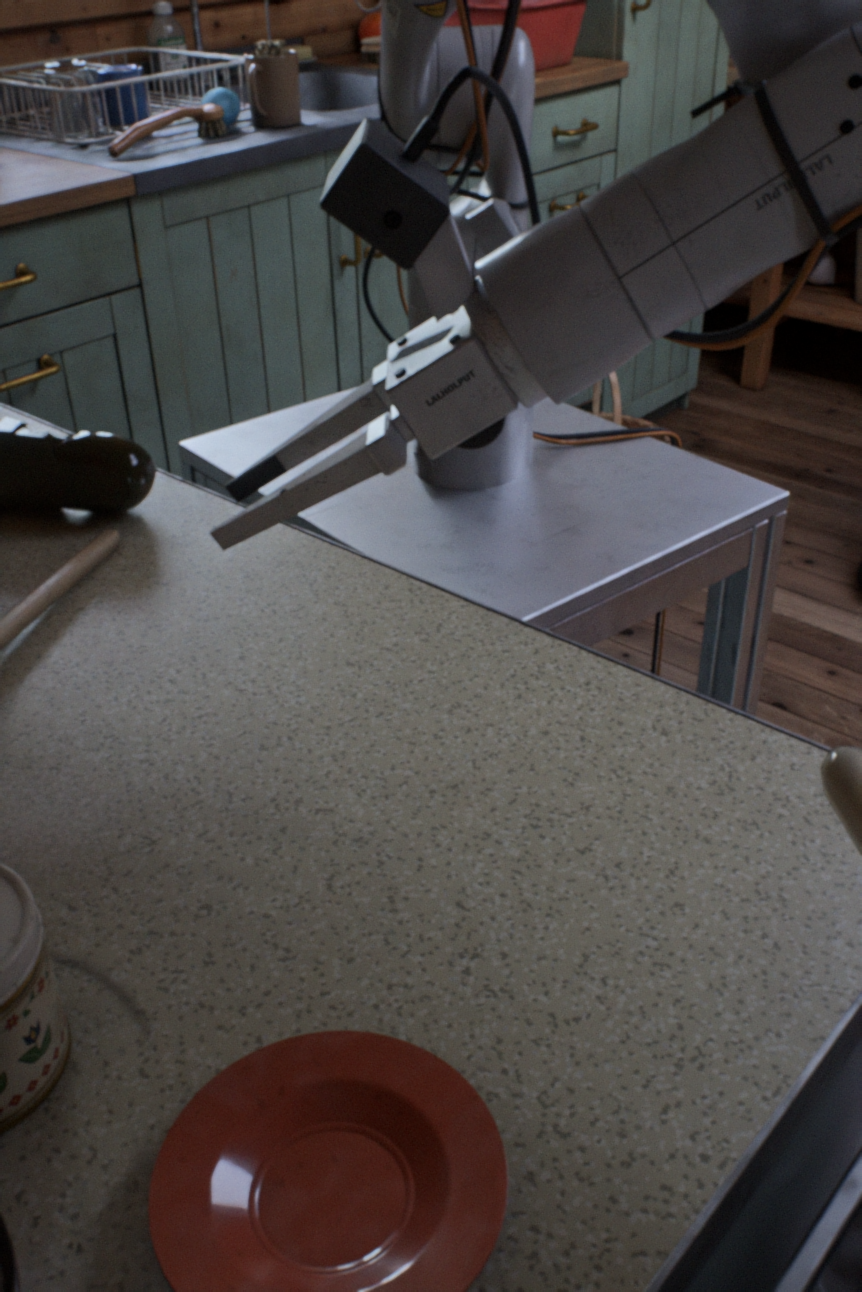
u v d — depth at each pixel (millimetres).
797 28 523
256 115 1975
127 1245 405
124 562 799
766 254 512
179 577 780
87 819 586
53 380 1741
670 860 553
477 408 550
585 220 527
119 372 1823
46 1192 422
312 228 2015
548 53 2380
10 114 2051
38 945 437
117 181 1681
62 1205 417
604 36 2492
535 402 564
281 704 661
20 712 660
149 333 1835
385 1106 436
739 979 494
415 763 616
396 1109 434
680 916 524
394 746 628
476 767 612
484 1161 411
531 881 544
